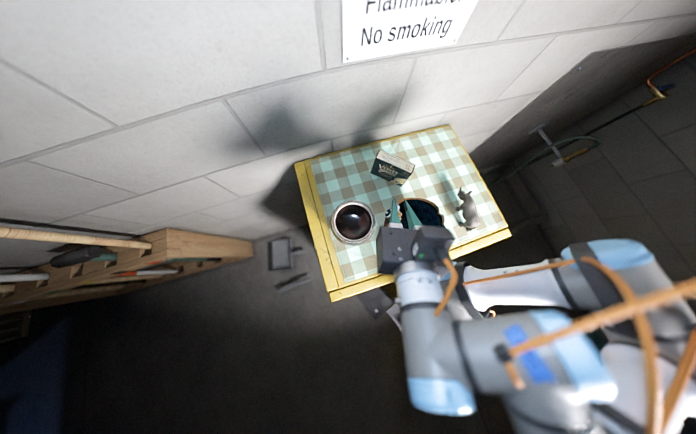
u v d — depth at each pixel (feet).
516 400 0.411
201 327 4.016
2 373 3.645
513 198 4.797
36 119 0.732
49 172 0.995
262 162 1.664
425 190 1.715
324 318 4.090
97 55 0.621
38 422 3.372
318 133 1.527
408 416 3.466
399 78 1.204
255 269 4.432
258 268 4.440
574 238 3.934
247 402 3.562
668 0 1.106
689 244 2.419
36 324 3.986
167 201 1.739
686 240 2.438
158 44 0.659
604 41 1.349
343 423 3.445
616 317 0.315
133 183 1.340
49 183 1.066
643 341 0.346
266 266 4.455
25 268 2.088
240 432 3.392
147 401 3.538
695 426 2.216
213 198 1.991
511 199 4.788
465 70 1.284
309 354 3.857
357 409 3.521
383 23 0.832
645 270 0.534
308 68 0.962
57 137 0.834
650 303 0.295
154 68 0.727
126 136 0.968
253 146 1.422
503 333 0.461
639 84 2.438
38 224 1.395
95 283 2.893
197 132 1.117
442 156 1.830
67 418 3.408
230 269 4.431
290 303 4.192
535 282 0.782
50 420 3.389
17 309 2.607
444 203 1.673
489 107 1.886
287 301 4.206
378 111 1.477
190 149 1.228
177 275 4.170
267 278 4.367
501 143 3.185
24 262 1.932
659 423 0.334
